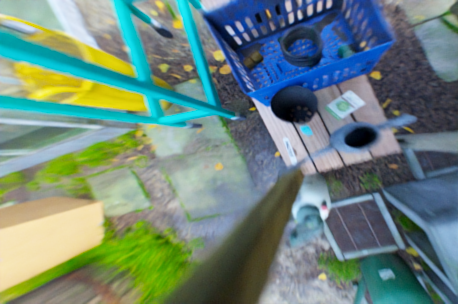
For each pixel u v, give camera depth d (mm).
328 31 370
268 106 399
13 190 912
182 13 487
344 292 748
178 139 762
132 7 550
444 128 630
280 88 307
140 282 774
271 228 139
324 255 738
